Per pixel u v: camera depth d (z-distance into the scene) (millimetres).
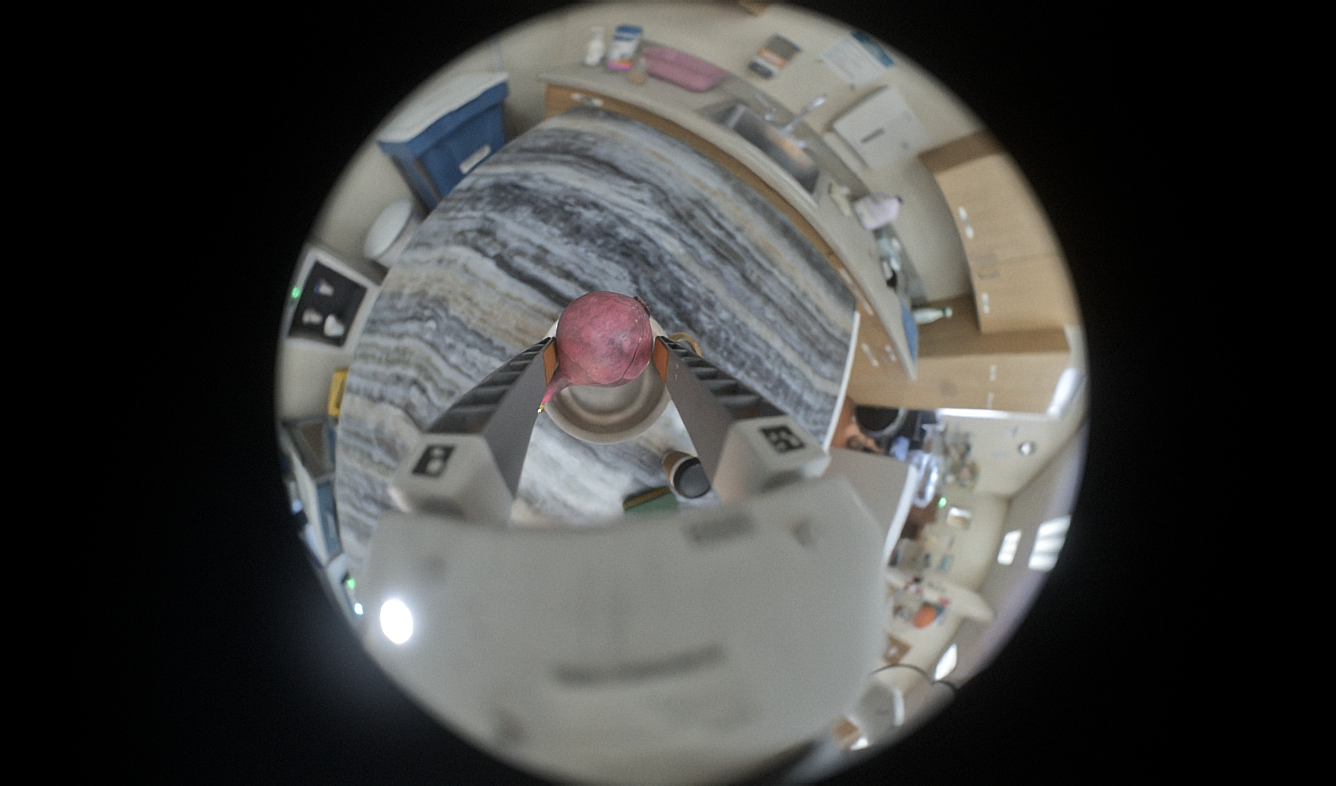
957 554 2010
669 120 430
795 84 313
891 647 1844
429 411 257
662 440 418
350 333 251
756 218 497
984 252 284
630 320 141
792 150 600
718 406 81
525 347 328
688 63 305
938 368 869
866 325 915
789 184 527
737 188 477
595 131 327
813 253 581
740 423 73
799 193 543
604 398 377
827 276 603
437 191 351
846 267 713
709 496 457
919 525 3158
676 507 396
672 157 407
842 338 624
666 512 389
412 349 236
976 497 2224
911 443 1690
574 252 349
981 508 1975
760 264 497
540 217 316
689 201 427
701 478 330
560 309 347
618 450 390
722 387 104
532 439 336
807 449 63
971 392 753
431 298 246
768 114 483
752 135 606
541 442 342
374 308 176
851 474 1430
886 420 1671
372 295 308
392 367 215
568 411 340
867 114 261
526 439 87
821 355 579
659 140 391
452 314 270
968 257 372
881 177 536
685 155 419
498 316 307
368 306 307
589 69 237
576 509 362
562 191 325
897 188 526
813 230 653
